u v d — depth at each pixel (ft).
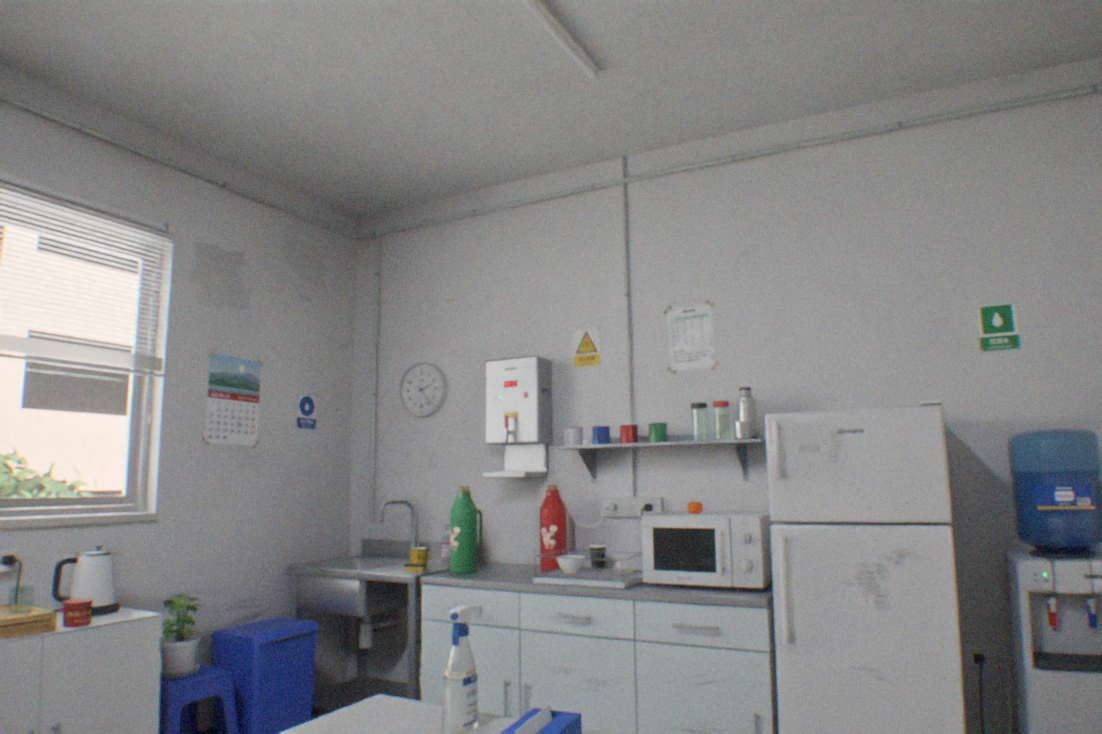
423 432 12.702
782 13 7.865
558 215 11.977
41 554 8.435
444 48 8.492
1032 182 8.775
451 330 12.702
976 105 9.189
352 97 9.568
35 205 8.637
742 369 10.219
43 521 8.436
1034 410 8.470
